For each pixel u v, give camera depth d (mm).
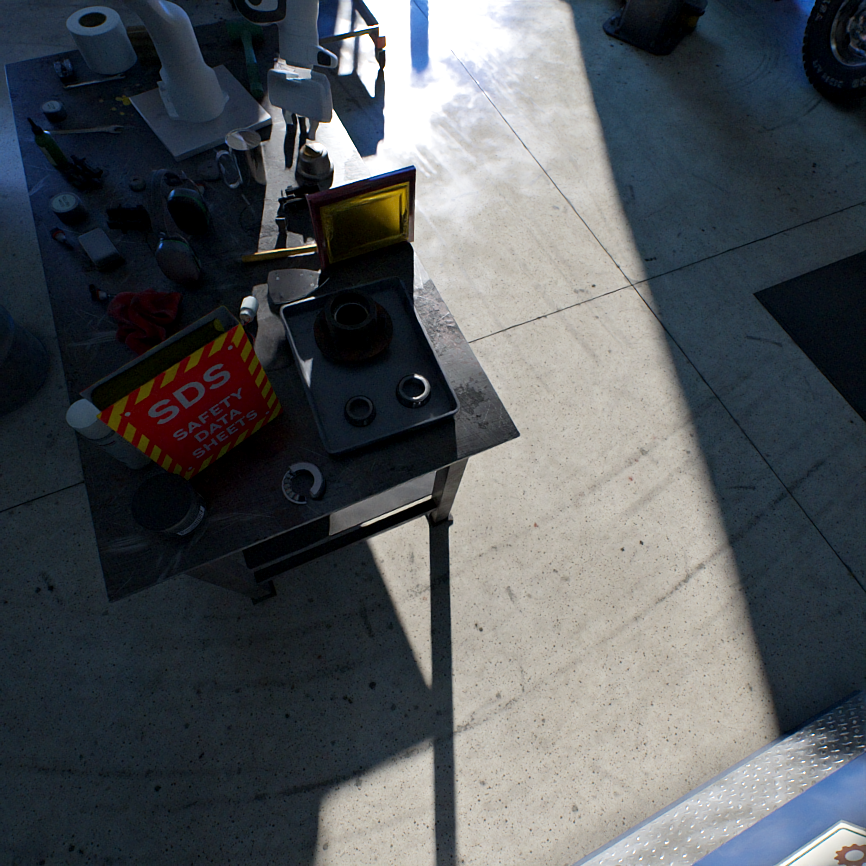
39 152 1343
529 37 3133
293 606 1717
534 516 1877
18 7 3071
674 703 1638
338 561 1784
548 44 3110
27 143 1355
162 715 1570
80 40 1405
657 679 1665
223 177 1271
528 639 1702
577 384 2116
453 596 1750
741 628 1741
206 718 1571
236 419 951
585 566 1809
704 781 1552
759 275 2404
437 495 1590
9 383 1889
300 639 1675
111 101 1437
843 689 1674
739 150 2771
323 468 1009
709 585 1797
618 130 2801
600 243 2449
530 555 1818
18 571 1728
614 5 3317
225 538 945
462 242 2415
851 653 1721
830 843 1033
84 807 1468
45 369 2038
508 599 1753
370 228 1152
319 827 1469
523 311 2261
